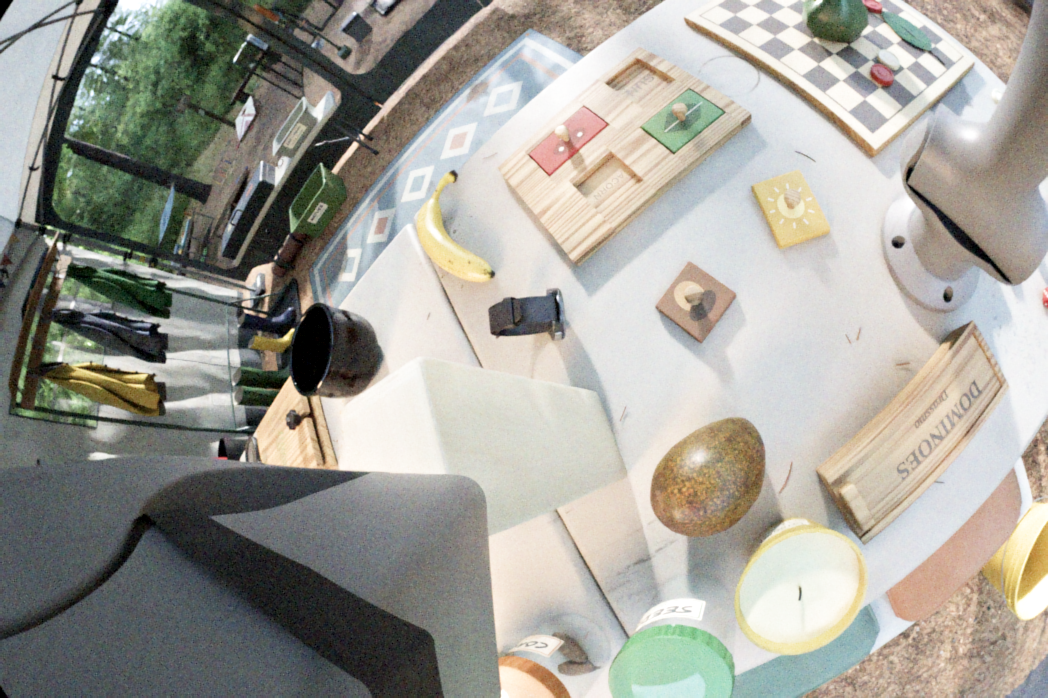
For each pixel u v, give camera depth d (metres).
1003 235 0.092
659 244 0.323
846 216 0.240
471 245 0.435
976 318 0.167
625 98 0.346
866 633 0.325
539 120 0.416
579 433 0.258
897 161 0.212
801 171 0.262
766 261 0.274
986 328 0.160
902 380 0.204
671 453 0.240
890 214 0.209
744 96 0.294
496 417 0.182
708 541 0.265
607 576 0.300
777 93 0.276
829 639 0.151
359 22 1.470
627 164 0.335
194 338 1.893
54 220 0.940
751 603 0.193
